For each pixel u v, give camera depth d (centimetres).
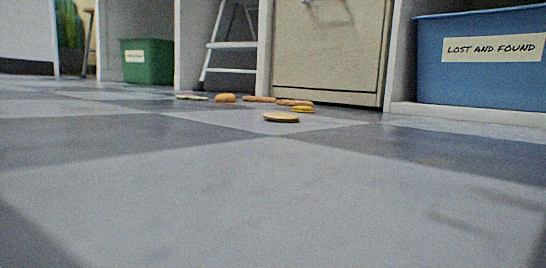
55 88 122.2
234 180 26.9
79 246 16.0
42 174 26.2
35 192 22.5
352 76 105.6
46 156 31.4
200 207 21.2
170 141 40.9
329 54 110.2
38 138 38.9
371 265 15.6
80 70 350.6
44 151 33.2
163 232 17.7
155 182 25.5
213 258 15.4
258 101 113.0
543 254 18.1
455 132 62.9
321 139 47.9
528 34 81.0
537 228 21.2
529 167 37.7
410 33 101.9
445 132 62.4
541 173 35.3
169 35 241.4
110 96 101.7
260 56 126.1
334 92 110.4
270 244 17.0
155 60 191.1
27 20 242.7
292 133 51.7
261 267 14.9
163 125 52.8
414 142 49.7
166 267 14.6
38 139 38.3
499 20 83.9
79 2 375.3
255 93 136.7
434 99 95.7
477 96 89.1
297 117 65.2
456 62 90.9
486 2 136.2
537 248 18.6
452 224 20.8
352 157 37.4
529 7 79.2
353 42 104.6
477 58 87.8
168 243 16.6
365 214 21.5
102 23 207.8
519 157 42.9
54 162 29.6
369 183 28.1
